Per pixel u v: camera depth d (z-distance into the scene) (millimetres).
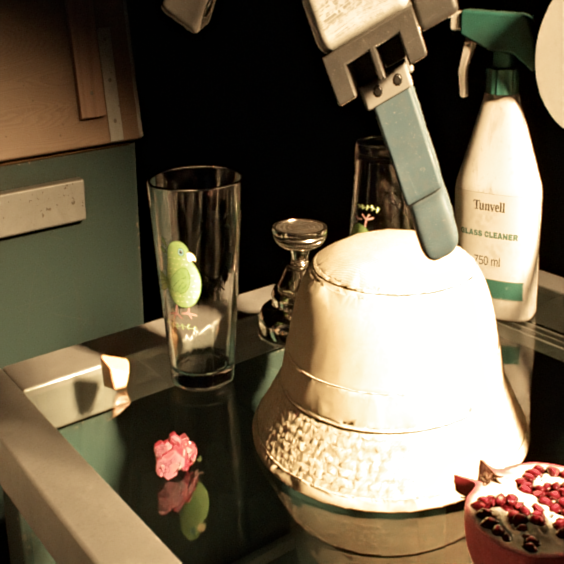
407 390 595
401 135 424
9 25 1682
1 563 1846
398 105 421
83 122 1780
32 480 633
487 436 617
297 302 661
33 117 1713
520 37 843
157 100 7309
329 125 8604
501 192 867
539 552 441
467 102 4400
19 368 812
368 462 593
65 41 1756
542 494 490
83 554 560
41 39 1724
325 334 616
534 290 894
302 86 7432
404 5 381
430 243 440
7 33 1680
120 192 1887
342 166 6886
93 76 1775
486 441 614
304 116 7483
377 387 596
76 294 1859
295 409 634
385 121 424
